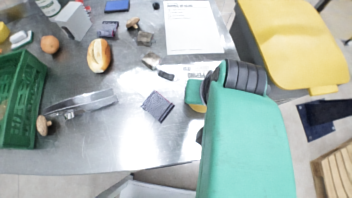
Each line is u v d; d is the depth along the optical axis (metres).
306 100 1.388
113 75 0.481
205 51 0.528
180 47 0.530
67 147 0.390
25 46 0.524
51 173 0.358
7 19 0.562
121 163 0.382
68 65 0.492
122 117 0.430
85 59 0.502
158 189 0.887
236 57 0.525
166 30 0.560
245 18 0.572
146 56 0.478
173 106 0.441
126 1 0.605
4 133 0.282
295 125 1.284
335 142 1.213
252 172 0.088
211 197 0.080
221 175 0.086
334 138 1.229
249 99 0.131
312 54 0.456
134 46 0.528
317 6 1.096
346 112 0.871
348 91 1.459
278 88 0.469
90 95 0.380
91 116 0.428
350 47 1.790
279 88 0.466
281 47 0.463
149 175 1.105
